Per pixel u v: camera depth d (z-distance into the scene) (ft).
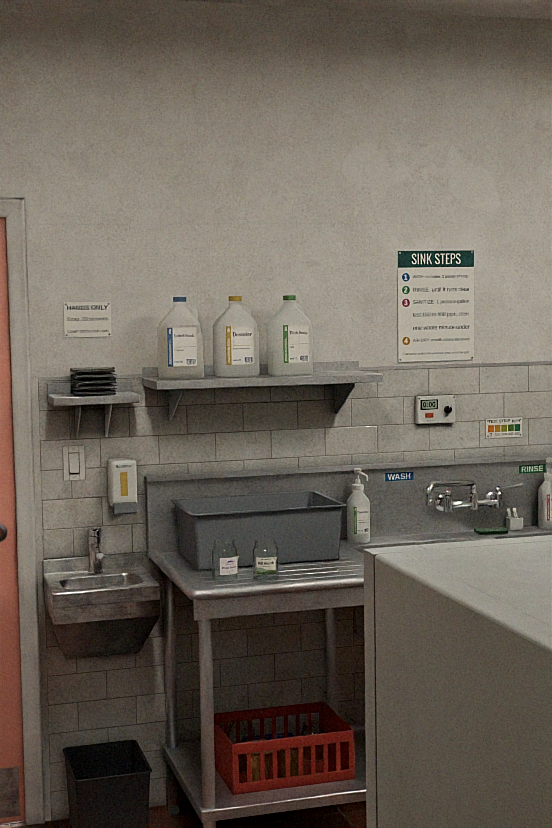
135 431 13.819
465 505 14.677
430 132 14.527
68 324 13.507
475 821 4.254
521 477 15.100
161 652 14.109
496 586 4.480
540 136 14.926
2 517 13.507
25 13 13.141
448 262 14.704
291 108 14.034
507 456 15.133
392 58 14.323
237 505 13.998
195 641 14.211
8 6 13.088
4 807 13.767
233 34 13.781
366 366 14.539
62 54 13.281
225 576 12.575
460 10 14.270
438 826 4.564
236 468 14.183
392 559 4.971
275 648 14.492
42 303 13.430
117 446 13.776
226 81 13.801
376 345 14.553
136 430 13.821
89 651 13.230
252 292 14.079
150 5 13.500
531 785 3.849
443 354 14.781
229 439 14.132
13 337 13.339
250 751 12.583
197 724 14.298
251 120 13.916
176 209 13.758
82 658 13.858
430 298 14.676
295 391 14.307
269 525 13.079
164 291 13.794
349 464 14.567
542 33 14.824
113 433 13.751
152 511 13.843
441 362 14.803
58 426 13.575
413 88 14.424
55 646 13.762
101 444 13.724
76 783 12.835
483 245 14.833
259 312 14.121
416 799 4.758
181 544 13.634
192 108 13.718
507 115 14.784
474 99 14.649
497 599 4.292
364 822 13.729
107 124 13.472
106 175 13.512
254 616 14.388
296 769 12.896
